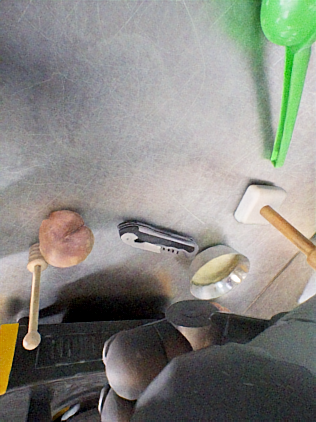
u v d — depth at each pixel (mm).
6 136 211
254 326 99
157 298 416
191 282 396
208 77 232
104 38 193
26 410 312
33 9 175
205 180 301
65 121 217
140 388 94
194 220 335
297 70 219
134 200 287
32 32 180
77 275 329
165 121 244
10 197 242
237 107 258
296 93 235
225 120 263
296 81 226
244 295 498
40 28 180
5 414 300
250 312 527
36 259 261
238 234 381
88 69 201
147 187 282
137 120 235
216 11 206
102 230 298
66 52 191
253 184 329
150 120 239
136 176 269
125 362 95
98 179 258
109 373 97
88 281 342
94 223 289
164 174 278
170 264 375
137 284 379
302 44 198
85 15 183
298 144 312
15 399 291
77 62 196
